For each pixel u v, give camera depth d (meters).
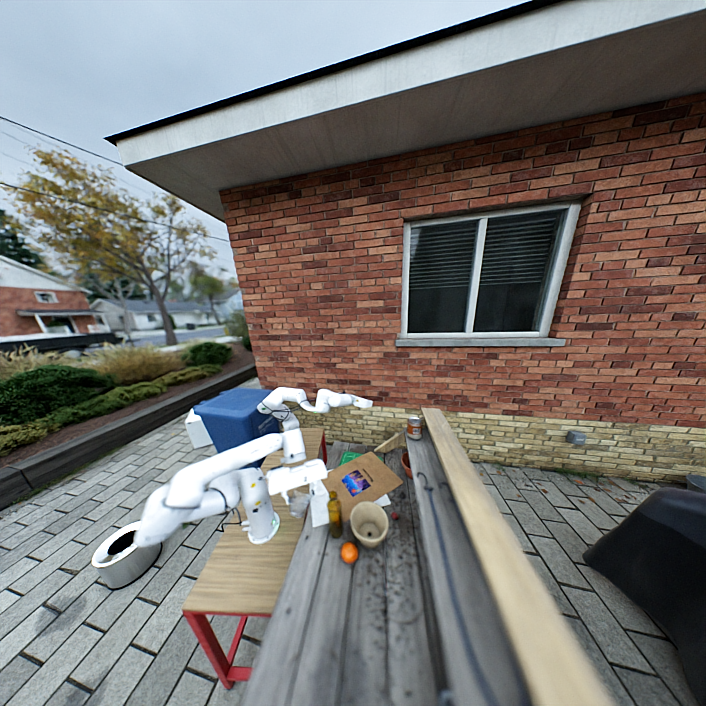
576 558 1.119
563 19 0.755
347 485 0.874
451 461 0.640
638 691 0.732
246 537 0.782
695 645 0.704
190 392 3.152
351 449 1.107
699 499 0.715
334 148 1.222
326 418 2.061
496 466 1.779
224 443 1.705
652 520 0.798
